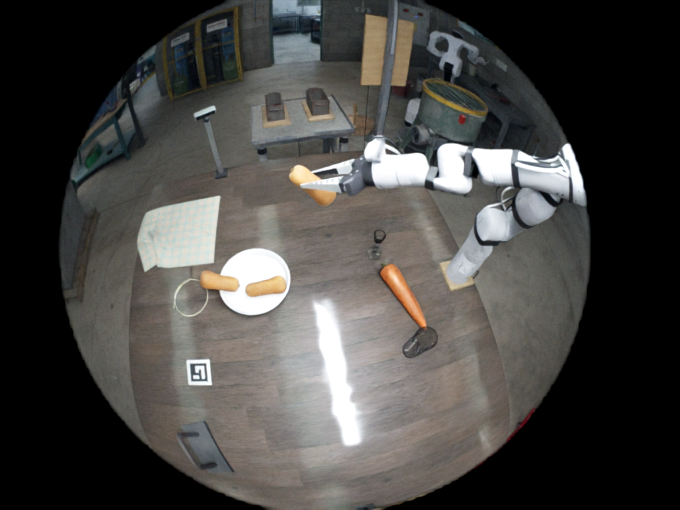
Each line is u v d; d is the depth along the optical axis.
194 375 0.702
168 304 0.830
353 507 0.439
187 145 2.688
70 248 1.533
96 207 2.204
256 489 0.486
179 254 0.943
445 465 0.522
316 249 0.967
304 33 6.521
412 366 0.740
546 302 1.657
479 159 0.414
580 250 1.978
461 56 2.751
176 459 0.493
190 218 1.040
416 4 2.843
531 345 1.467
